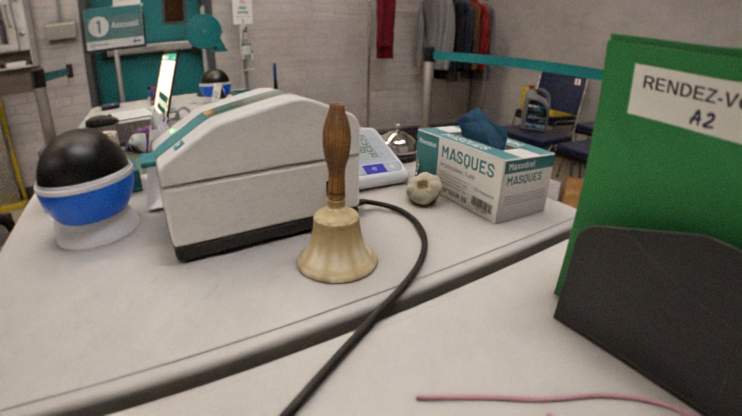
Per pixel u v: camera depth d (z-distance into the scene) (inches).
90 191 14.98
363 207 20.67
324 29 128.87
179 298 13.09
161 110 37.74
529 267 15.32
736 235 7.63
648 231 9.00
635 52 8.96
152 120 17.98
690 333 8.26
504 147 20.09
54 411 8.36
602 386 9.50
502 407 9.16
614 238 9.93
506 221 19.34
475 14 132.85
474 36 135.84
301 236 17.57
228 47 114.79
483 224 18.98
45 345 10.28
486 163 18.68
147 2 103.69
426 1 134.53
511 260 16.91
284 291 13.72
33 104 89.94
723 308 7.43
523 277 14.65
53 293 12.78
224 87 55.23
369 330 12.02
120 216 17.16
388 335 11.73
